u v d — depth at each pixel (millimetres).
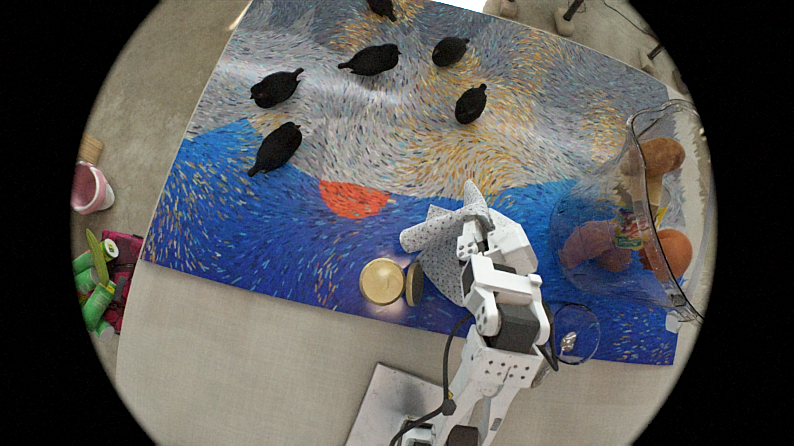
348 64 551
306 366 458
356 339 472
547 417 465
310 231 500
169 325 452
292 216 503
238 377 445
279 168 519
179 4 1533
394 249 504
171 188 497
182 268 470
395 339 477
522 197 541
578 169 563
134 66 1420
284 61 566
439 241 429
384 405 444
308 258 490
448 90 577
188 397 431
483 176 544
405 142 547
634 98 619
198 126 525
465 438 239
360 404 452
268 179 513
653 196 360
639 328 505
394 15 610
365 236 505
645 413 473
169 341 447
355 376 460
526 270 257
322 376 456
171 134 1349
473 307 227
